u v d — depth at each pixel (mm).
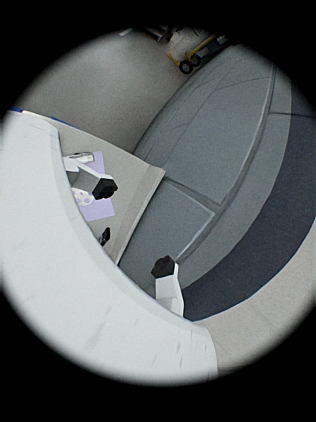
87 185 56
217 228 111
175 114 348
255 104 70
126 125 721
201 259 114
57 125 96
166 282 55
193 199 159
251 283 55
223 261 91
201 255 116
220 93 142
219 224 111
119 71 306
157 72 426
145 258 216
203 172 153
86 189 58
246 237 79
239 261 76
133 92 522
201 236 129
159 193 245
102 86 357
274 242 53
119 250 306
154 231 218
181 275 128
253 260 64
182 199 177
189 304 95
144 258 219
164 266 61
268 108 53
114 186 69
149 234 230
